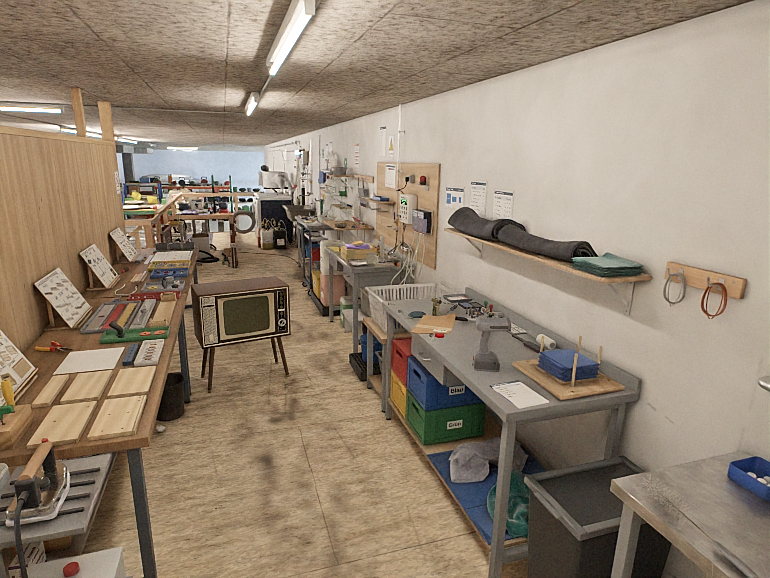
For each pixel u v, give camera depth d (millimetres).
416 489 2750
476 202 3300
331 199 7820
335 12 1739
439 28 1922
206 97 4273
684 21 1761
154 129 9487
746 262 1604
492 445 2711
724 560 1181
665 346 1926
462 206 3499
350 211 6673
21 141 2597
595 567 1733
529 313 2795
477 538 2400
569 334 2473
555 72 2450
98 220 4051
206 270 7984
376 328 3598
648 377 2015
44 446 1339
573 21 1794
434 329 2758
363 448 3132
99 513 2520
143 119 6964
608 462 2031
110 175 4584
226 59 2606
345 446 3150
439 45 2203
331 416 3515
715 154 1681
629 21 1781
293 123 7192
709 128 1696
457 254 3629
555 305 2566
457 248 3623
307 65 2731
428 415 2806
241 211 10675
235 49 2362
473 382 2112
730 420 1690
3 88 3934
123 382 2081
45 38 2211
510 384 2097
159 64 2784
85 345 2520
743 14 1564
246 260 8824
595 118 2209
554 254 2209
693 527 1287
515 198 2858
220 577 2149
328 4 1651
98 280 3787
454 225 3112
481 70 2781
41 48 2422
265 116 6088
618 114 2080
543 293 2658
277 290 3906
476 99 3218
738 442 1667
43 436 1672
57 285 2837
